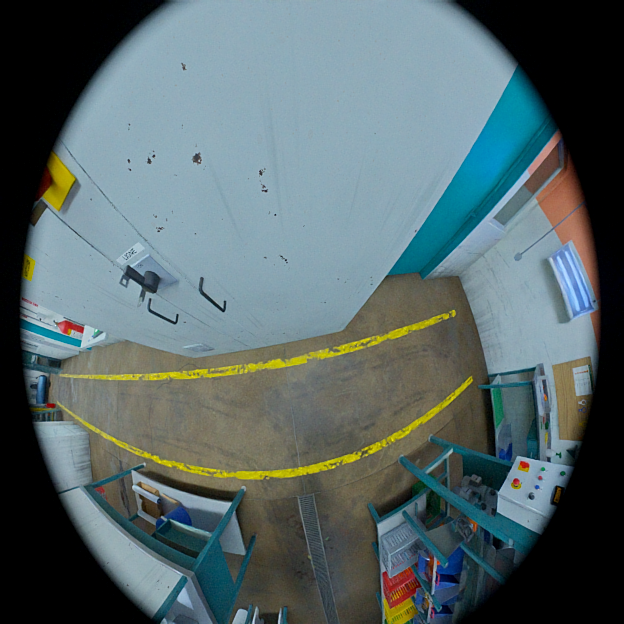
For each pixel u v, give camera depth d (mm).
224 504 679
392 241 358
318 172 187
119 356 1116
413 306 1515
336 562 637
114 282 183
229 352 1186
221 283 370
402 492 883
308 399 1200
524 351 653
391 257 428
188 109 67
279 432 1099
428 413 1134
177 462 873
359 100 100
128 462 681
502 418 806
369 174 194
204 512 617
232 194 183
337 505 882
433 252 1283
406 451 1027
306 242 322
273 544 708
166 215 157
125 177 72
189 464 894
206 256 272
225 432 1057
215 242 251
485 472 374
